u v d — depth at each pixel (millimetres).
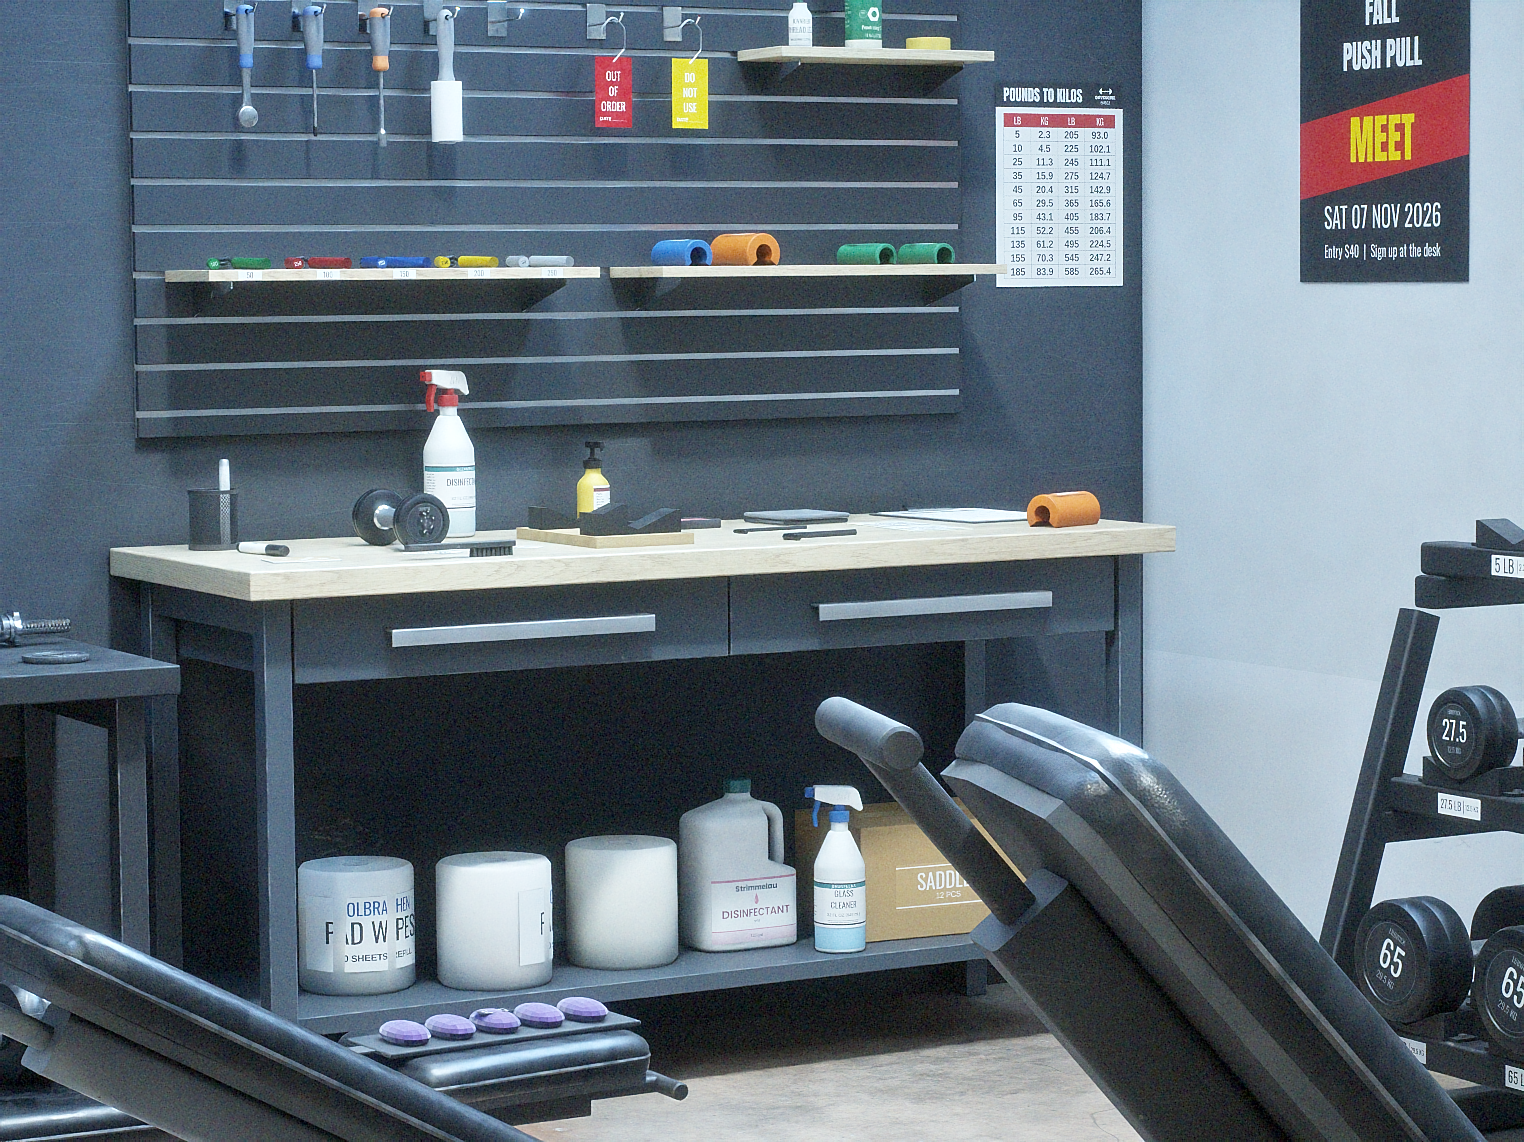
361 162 6323
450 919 6062
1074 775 1716
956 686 6938
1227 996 1712
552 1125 5930
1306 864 6785
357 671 5779
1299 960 1715
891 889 6466
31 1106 4125
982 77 6943
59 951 2658
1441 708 5546
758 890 6391
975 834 1793
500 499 6511
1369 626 6597
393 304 6367
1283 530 6800
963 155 6933
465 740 6506
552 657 5943
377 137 6347
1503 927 5601
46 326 6091
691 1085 6214
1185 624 7076
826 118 6761
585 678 6613
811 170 6753
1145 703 7201
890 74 6822
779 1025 6705
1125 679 6483
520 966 6052
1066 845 1716
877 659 6908
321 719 6371
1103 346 7112
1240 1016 1713
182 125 6163
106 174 6125
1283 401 6783
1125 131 7107
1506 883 6310
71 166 6095
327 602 5747
